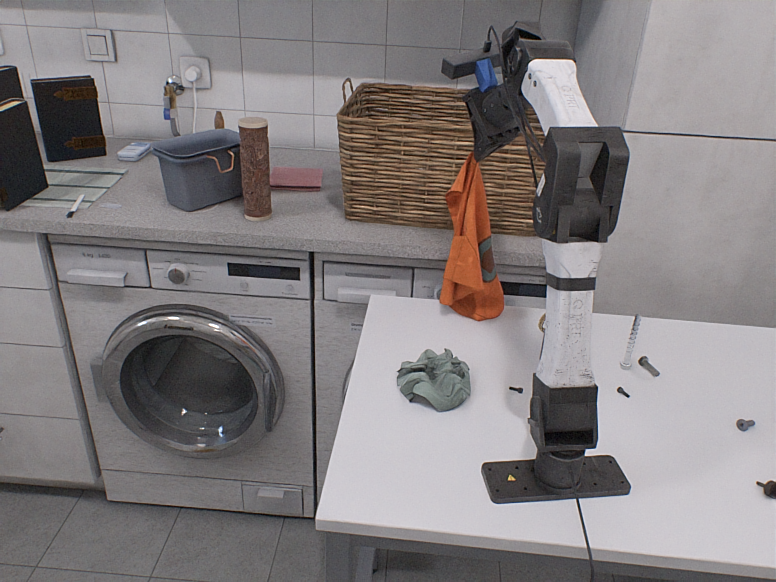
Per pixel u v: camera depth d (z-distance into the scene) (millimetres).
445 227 1476
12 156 1453
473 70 1084
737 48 1194
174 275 1496
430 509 885
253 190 1443
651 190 1330
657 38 1195
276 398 1631
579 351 858
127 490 1876
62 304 1605
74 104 1728
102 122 1963
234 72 1867
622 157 793
